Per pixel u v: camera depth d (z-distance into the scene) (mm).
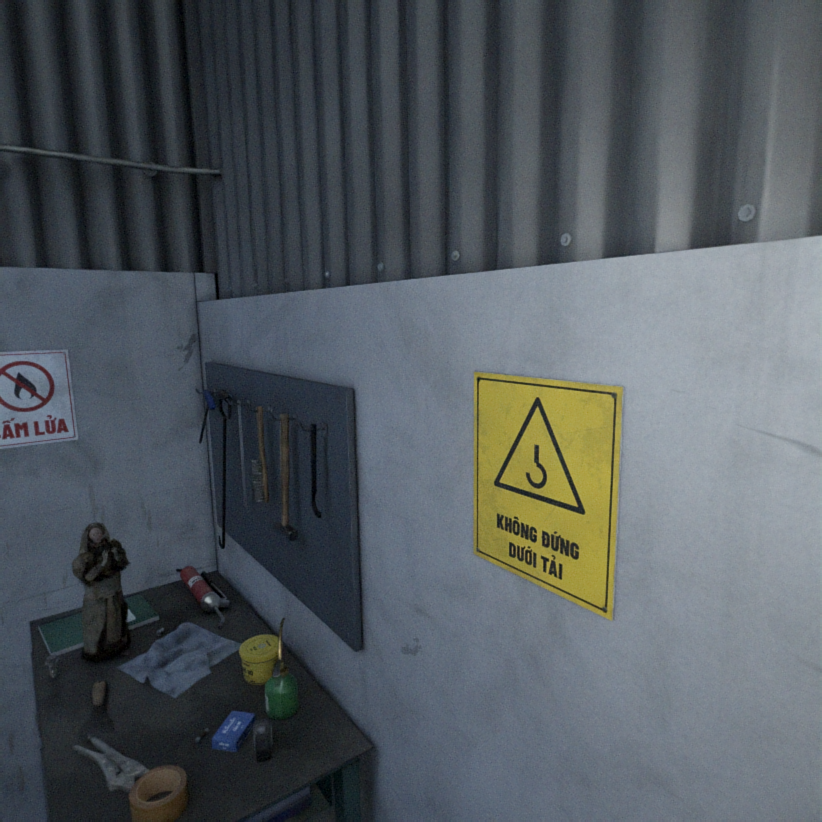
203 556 2171
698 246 672
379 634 1213
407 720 1157
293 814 1252
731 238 620
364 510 1205
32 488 1813
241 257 1830
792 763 559
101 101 1793
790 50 561
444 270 1054
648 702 685
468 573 941
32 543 1832
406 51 1070
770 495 547
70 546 1898
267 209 1619
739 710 596
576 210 777
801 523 528
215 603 1809
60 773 1192
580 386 711
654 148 677
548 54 812
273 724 1325
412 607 1094
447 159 1012
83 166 1807
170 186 1962
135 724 1332
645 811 707
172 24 1884
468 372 885
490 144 923
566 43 759
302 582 1469
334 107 1289
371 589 1219
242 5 1609
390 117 1113
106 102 1803
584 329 700
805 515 525
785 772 565
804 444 519
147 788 1121
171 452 2052
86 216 1828
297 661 1566
